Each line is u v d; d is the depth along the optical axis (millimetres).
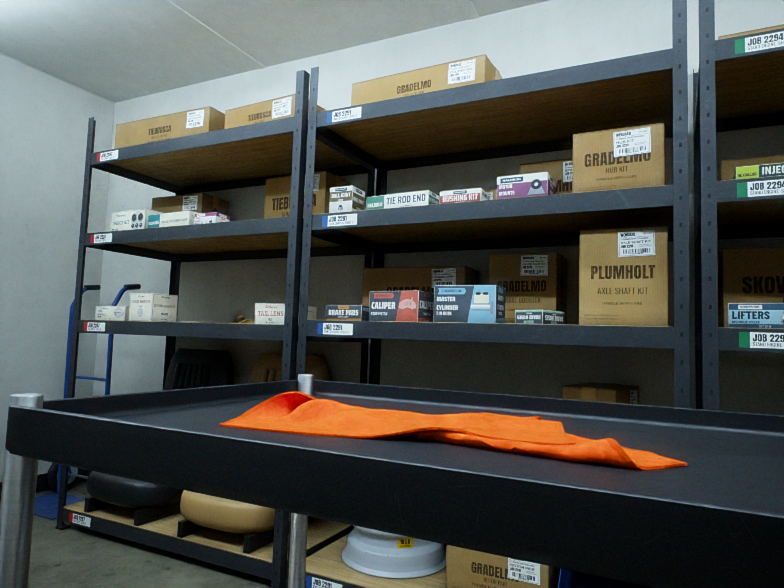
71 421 441
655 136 1653
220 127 2592
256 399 769
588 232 1750
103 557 2314
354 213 2042
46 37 2852
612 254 1715
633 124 2137
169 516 2551
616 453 415
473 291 1897
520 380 2316
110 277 3513
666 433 591
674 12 1612
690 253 2076
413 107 1971
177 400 653
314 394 858
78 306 2693
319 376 2592
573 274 2257
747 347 1465
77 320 2687
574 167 1750
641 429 614
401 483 311
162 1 2496
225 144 2521
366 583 1924
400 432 493
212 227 2350
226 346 3040
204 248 2984
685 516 249
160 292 3303
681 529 249
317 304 2799
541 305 2070
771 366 1935
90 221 3487
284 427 533
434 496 302
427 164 2586
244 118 2459
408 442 490
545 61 2384
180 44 2876
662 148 1642
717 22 2102
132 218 2720
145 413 607
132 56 3020
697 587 245
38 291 3200
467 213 1846
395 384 2569
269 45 2856
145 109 3501
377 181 2669
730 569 240
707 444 532
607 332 1622
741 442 550
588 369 2201
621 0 2266
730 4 2088
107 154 2697
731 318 1550
